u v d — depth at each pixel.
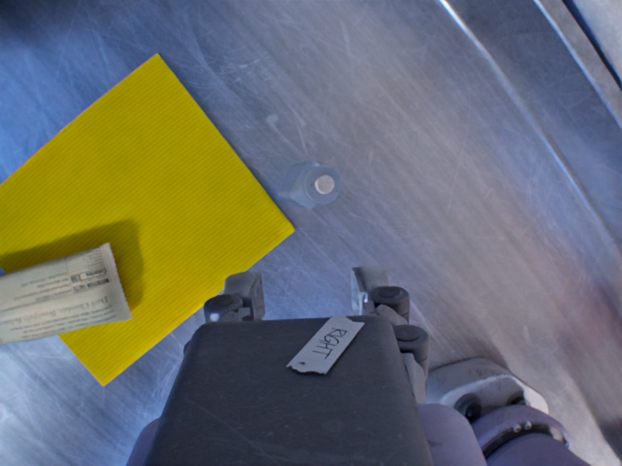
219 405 0.057
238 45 0.375
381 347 0.067
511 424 0.343
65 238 0.361
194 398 0.058
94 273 0.352
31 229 0.355
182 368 0.065
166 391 0.391
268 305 0.400
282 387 0.060
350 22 0.390
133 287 0.375
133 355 0.380
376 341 0.068
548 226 0.446
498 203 0.432
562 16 0.320
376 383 0.059
